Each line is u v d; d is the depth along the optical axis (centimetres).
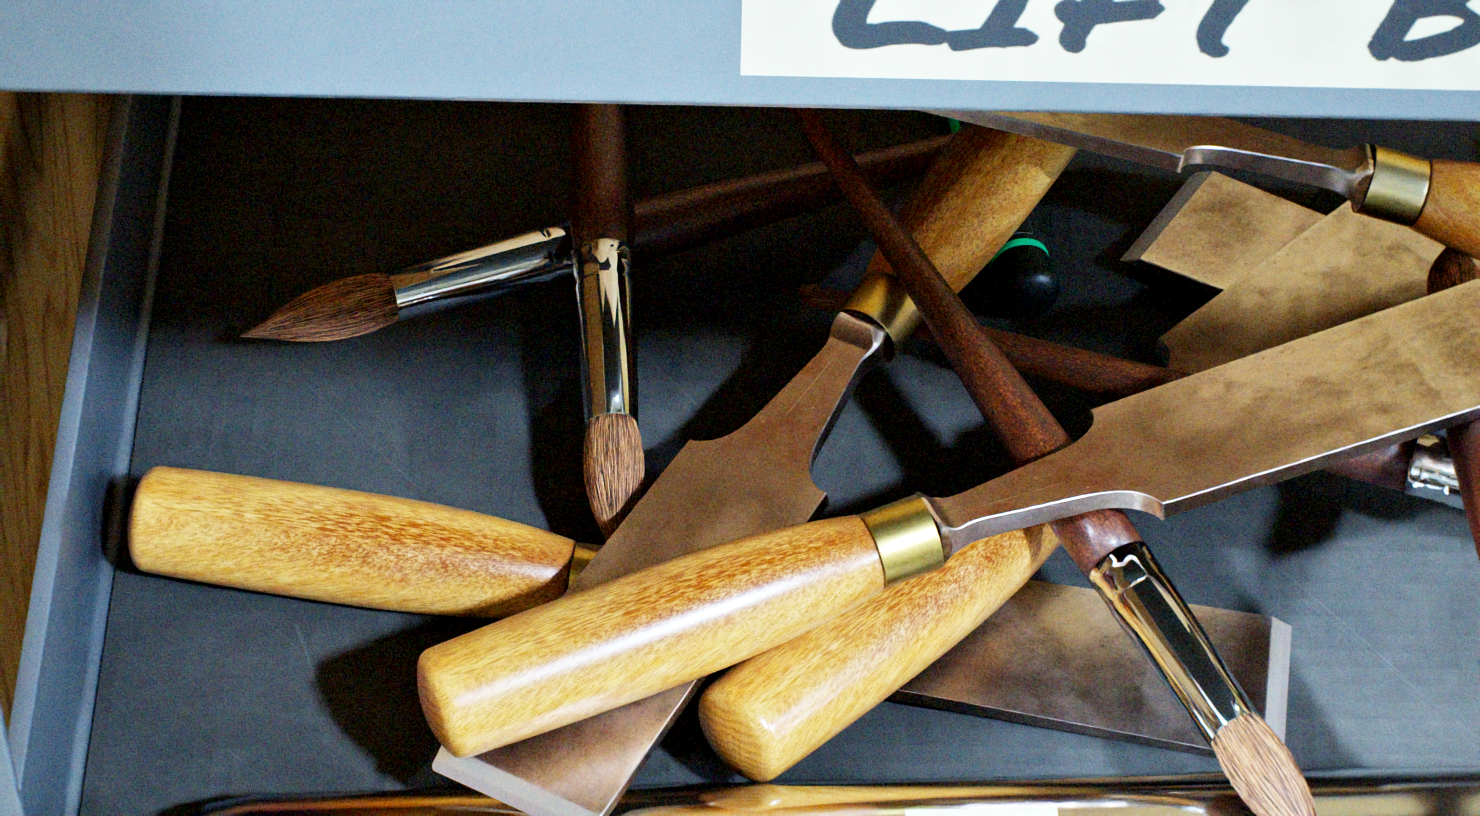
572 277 102.5
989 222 100.4
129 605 97.4
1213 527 99.6
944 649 94.1
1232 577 98.5
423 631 97.0
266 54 58.1
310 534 95.6
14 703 89.2
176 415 101.5
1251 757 89.3
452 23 57.5
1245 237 105.2
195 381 102.2
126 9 57.4
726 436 96.5
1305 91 58.4
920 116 108.9
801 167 104.2
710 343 103.4
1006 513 91.8
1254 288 103.0
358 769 94.3
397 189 106.8
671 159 107.7
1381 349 95.3
